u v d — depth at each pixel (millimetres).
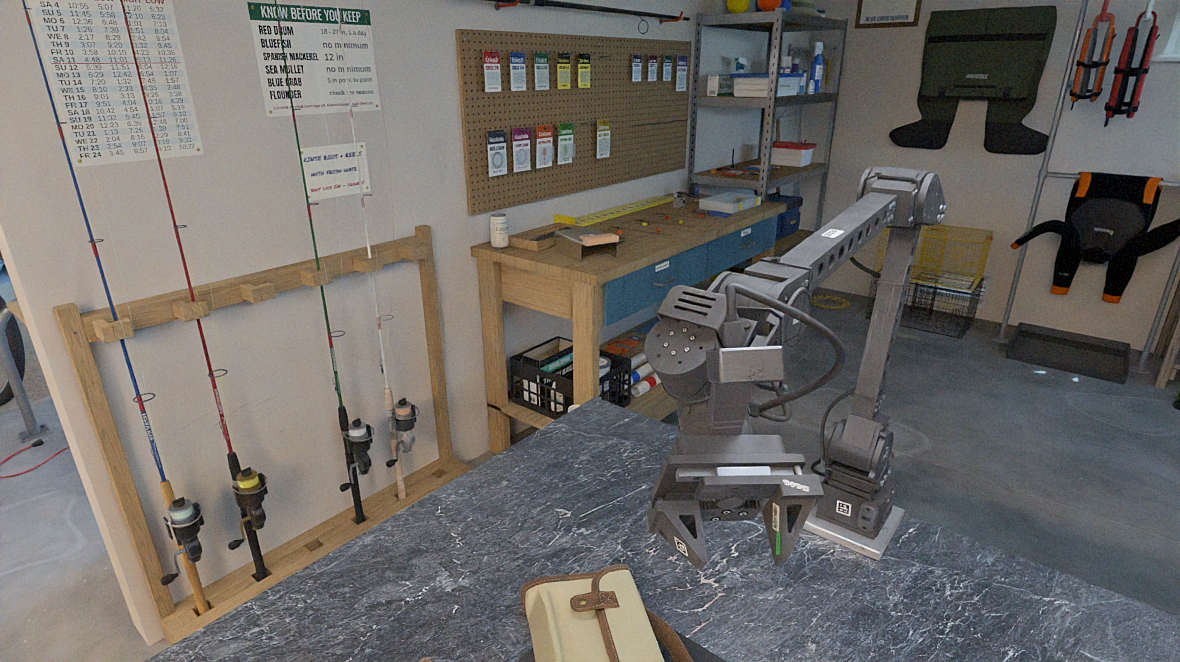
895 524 1053
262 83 1697
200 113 1602
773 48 3004
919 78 3971
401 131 2060
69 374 1515
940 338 3851
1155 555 2114
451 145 2226
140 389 1643
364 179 1997
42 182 1392
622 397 2564
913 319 4147
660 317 511
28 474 2604
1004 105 3677
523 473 1226
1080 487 2467
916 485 2493
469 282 2442
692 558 464
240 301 1740
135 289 1582
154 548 1724
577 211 2840
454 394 2519
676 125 3247
